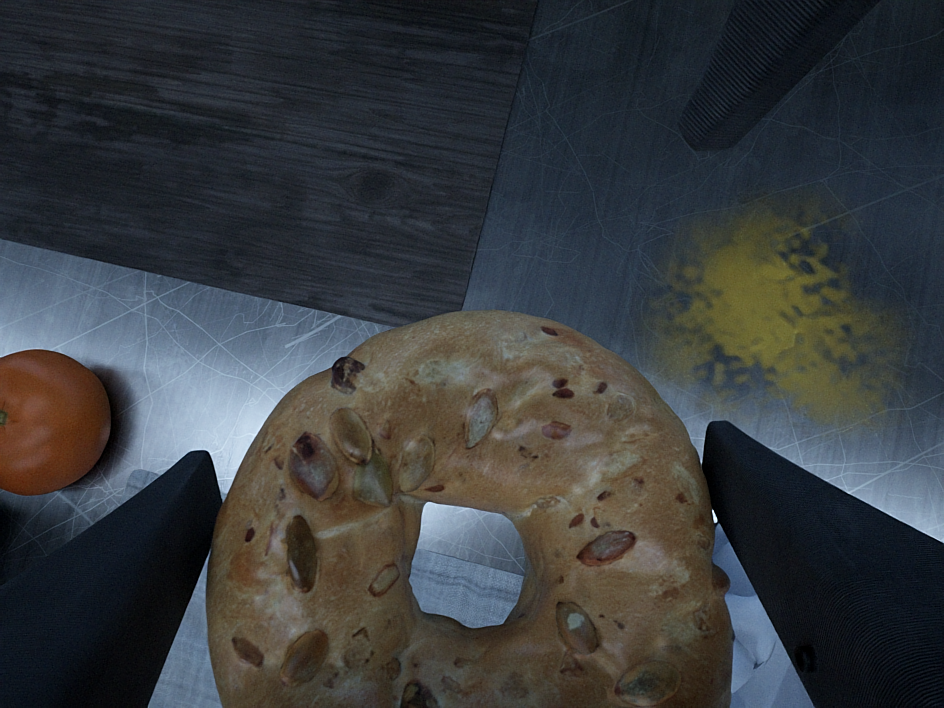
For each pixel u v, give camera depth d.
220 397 0.288
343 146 0.297
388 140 0.296
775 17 0.069
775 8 0.068
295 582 0.102
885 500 0.262
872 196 0.277
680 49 0.292
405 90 0.298
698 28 0.293
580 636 0.104
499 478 0.117
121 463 0.288
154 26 0.312
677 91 0.290
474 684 0.107
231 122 0.303
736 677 0.218
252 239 0.295
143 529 0.099
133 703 0.088
